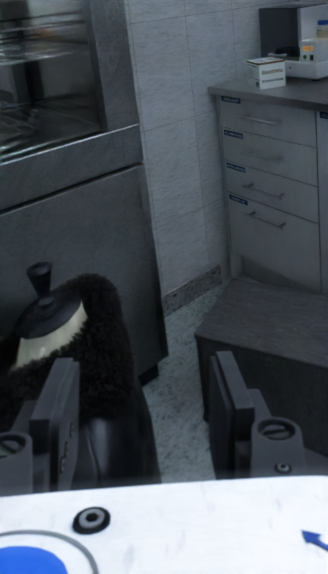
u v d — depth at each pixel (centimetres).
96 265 149.1
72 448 14.8
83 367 79.1
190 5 196.3
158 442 152.9
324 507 8.6
